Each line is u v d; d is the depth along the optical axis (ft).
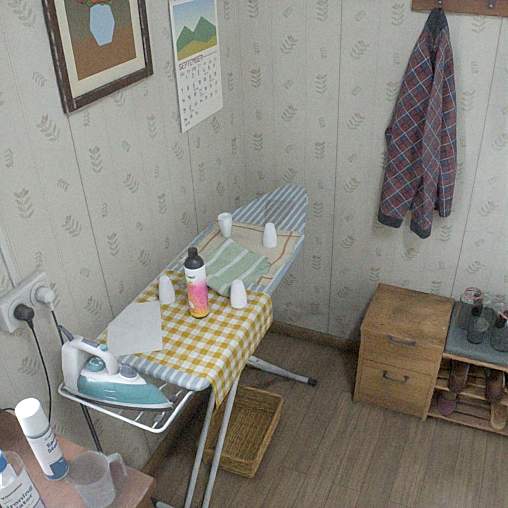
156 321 4.680
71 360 3.852
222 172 6.761
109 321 5.110
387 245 7.051
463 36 5.304
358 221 7.040
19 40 3.410
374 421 7.112
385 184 6.306
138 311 4.805
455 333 6.398
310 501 6.121
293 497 6.175
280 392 7.623
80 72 3.989
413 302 6.962
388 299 7.033
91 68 4.093
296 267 7.881
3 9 3.228
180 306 4.857
